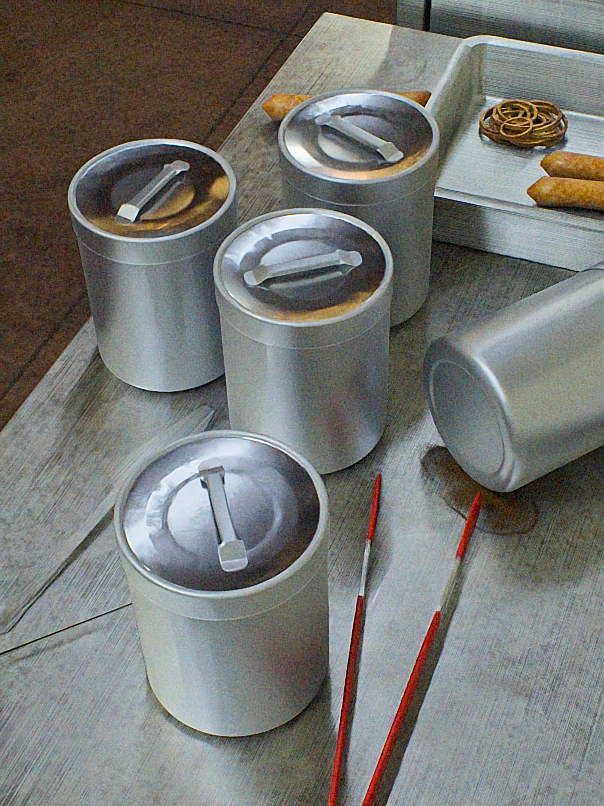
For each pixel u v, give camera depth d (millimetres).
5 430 1035
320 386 917
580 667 873
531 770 823
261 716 824
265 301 895
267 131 1306
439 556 939
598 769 822
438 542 948
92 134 2826
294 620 770
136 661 885
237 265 921
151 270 958
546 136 1256
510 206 1110
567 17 1388
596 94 1282
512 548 942
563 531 952
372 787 792
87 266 992
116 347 1033
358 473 995
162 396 1057
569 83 1285
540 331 918
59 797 819
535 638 890
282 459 795
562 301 940
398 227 1020
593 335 920
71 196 974
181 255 952
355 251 928
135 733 848
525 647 885
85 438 1027
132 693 868
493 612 905
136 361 1032
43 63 3026
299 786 819
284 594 740
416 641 890
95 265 978
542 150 1267
